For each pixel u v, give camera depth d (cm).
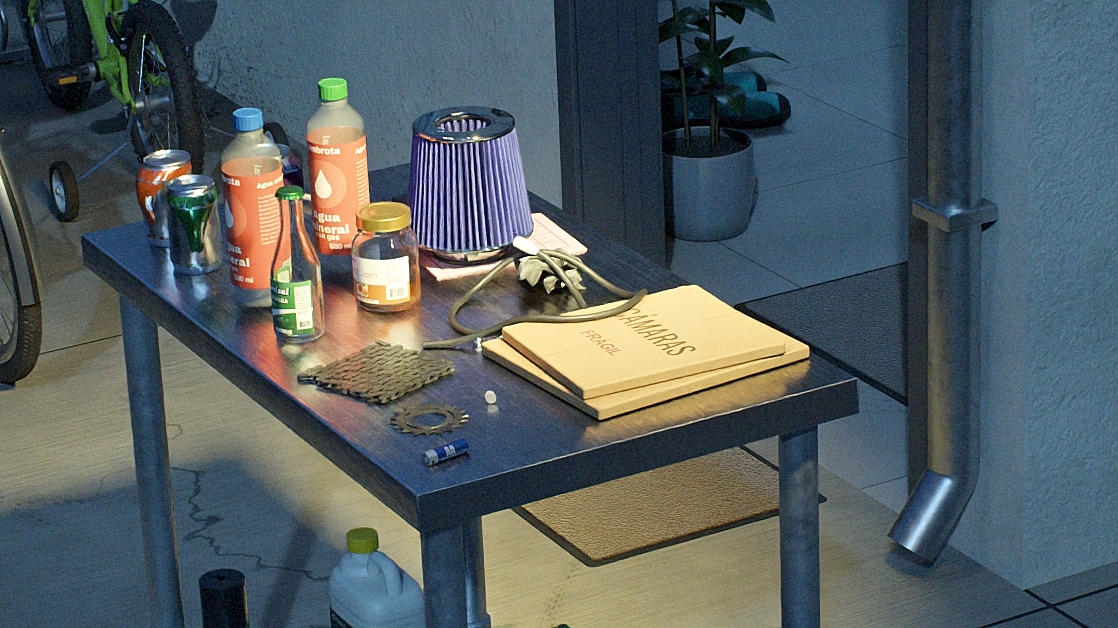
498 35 576.9
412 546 489.1
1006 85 443.1
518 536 490.6
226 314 353.8
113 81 646.2
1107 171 449.7
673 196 600.0
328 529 496.1
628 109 558.5
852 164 638.9
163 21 620.5
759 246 599.5
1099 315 457.0
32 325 527.9
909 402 479.8
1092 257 453.2
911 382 478.2
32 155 668.8
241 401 543.9
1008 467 462.5
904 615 460.6
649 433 318.9
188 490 511.8
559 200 569.4
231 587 392.5
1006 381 458.3
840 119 664.7
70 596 479.2
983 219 449.3
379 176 393.4
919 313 472.3
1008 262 451.6
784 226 608.6
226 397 545.8
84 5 663.2
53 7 769.7
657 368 326.7
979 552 473.9
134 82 645.2
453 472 312.5
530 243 353.3
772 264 590.6
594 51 552.9
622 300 351.9
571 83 553.5
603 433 319.3
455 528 314.6
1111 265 455.3
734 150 602.6
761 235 604.7
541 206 380.7
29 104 700.8
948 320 454.3
